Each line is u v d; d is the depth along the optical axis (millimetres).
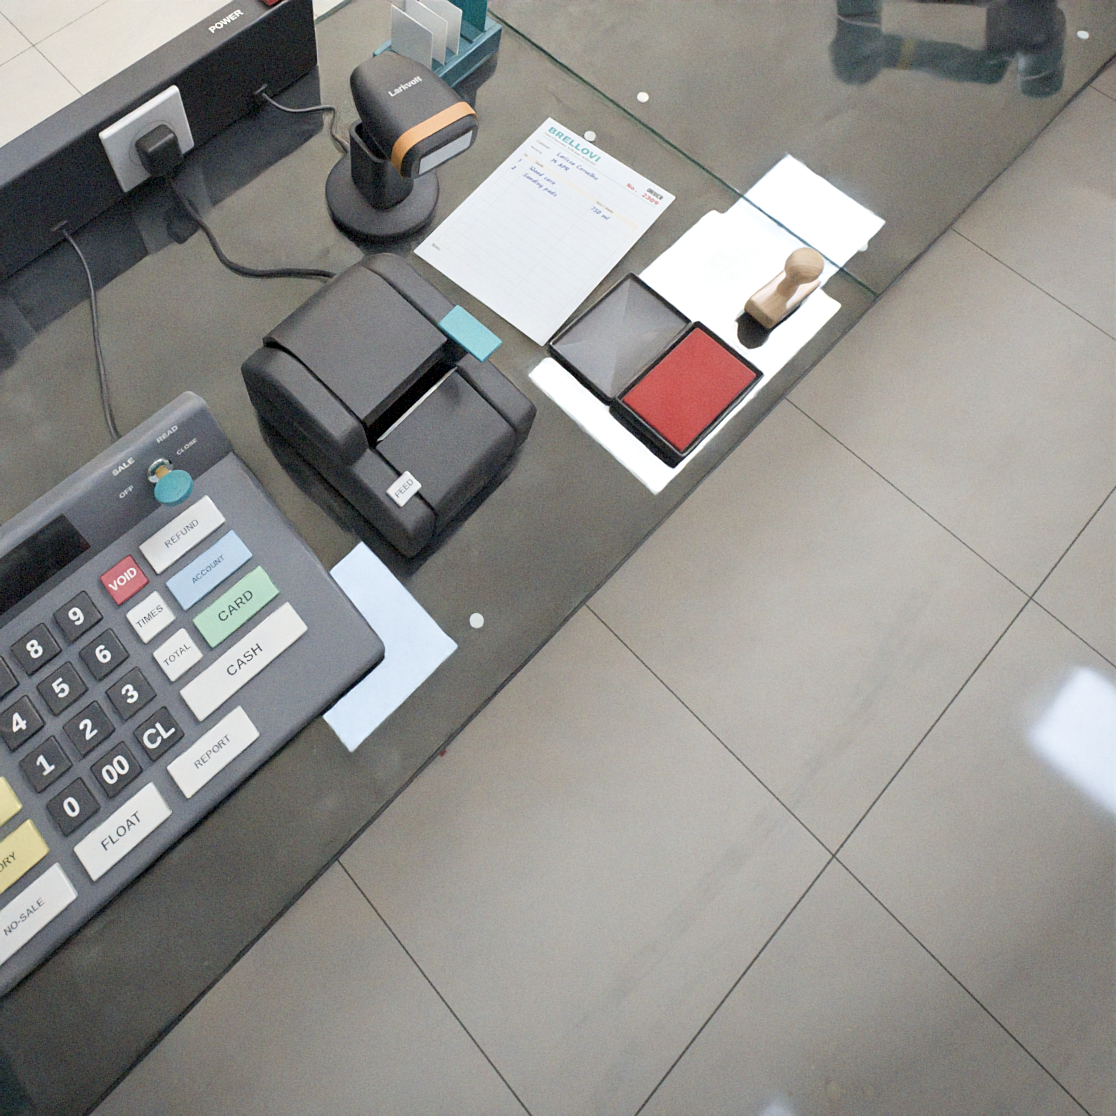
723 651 1663
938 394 1885
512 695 1639
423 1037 1413
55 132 820
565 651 1671
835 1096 1365
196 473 714
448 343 706
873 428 1855
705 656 1660
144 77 848
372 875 1515
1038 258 2029
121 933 633
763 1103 1364
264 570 697
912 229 883
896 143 932
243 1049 1412
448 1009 1428
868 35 1002
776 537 1757
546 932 1471
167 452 688
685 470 777
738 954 1450
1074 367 1904
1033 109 947
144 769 642
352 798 668
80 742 640
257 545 703
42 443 806
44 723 644
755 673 1644
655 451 786
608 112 962
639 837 1530
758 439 1851
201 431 699
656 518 758
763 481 1810
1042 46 987
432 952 1463
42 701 653
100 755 643
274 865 650
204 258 891
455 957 1459
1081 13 1008
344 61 1007
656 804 1552
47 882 609
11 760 638
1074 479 1793
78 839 624
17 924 599
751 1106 1363
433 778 1580
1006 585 1703
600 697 1633
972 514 1767
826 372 1915
